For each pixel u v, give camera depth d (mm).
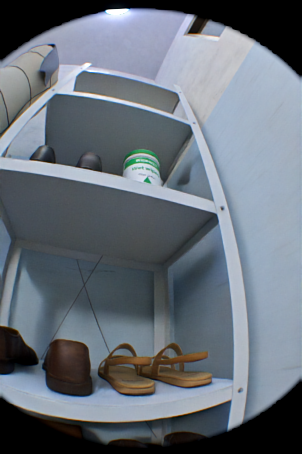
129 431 350
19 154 742
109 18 1091
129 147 684
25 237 534
